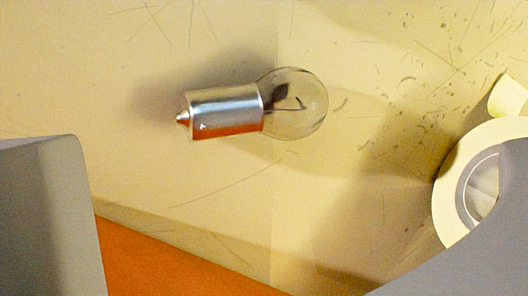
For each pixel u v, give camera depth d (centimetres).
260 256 26.9
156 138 23.1
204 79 22.9
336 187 27.0
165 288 20.1
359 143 26.5
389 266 29.9
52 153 9.3
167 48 22.0
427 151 28.0
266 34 23.1
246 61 23.2
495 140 27.0
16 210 8.0
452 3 25.5
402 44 25.4
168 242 25.0
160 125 23.0
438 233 27.5
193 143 23.7
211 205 25.0
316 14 23.5
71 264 9.7
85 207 10.5
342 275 29.0
